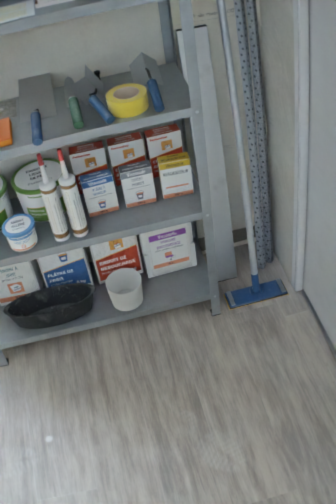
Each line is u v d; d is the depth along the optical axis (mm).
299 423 1895
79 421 1997
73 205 1836
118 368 2146
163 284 2260
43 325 2145
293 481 1745
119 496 1775
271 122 2094
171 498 1753
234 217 2437
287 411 1934
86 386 2102
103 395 2067
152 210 1978
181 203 1988
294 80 1759
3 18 1432
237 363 2104
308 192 1982
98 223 1961
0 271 2146
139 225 1931
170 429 1938
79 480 1829
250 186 2352
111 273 2189
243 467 1804
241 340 2177
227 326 2232
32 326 2145
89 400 2057
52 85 1900
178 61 1945
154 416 1982
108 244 2176
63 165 1760
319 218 1937
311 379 2014
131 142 1997
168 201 2003
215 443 1881
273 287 2328
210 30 1895
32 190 1901
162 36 1857
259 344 2154
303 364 2065
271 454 1825
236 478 1779
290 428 1886
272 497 1715
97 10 1444
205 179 1859
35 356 2225
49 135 1670
